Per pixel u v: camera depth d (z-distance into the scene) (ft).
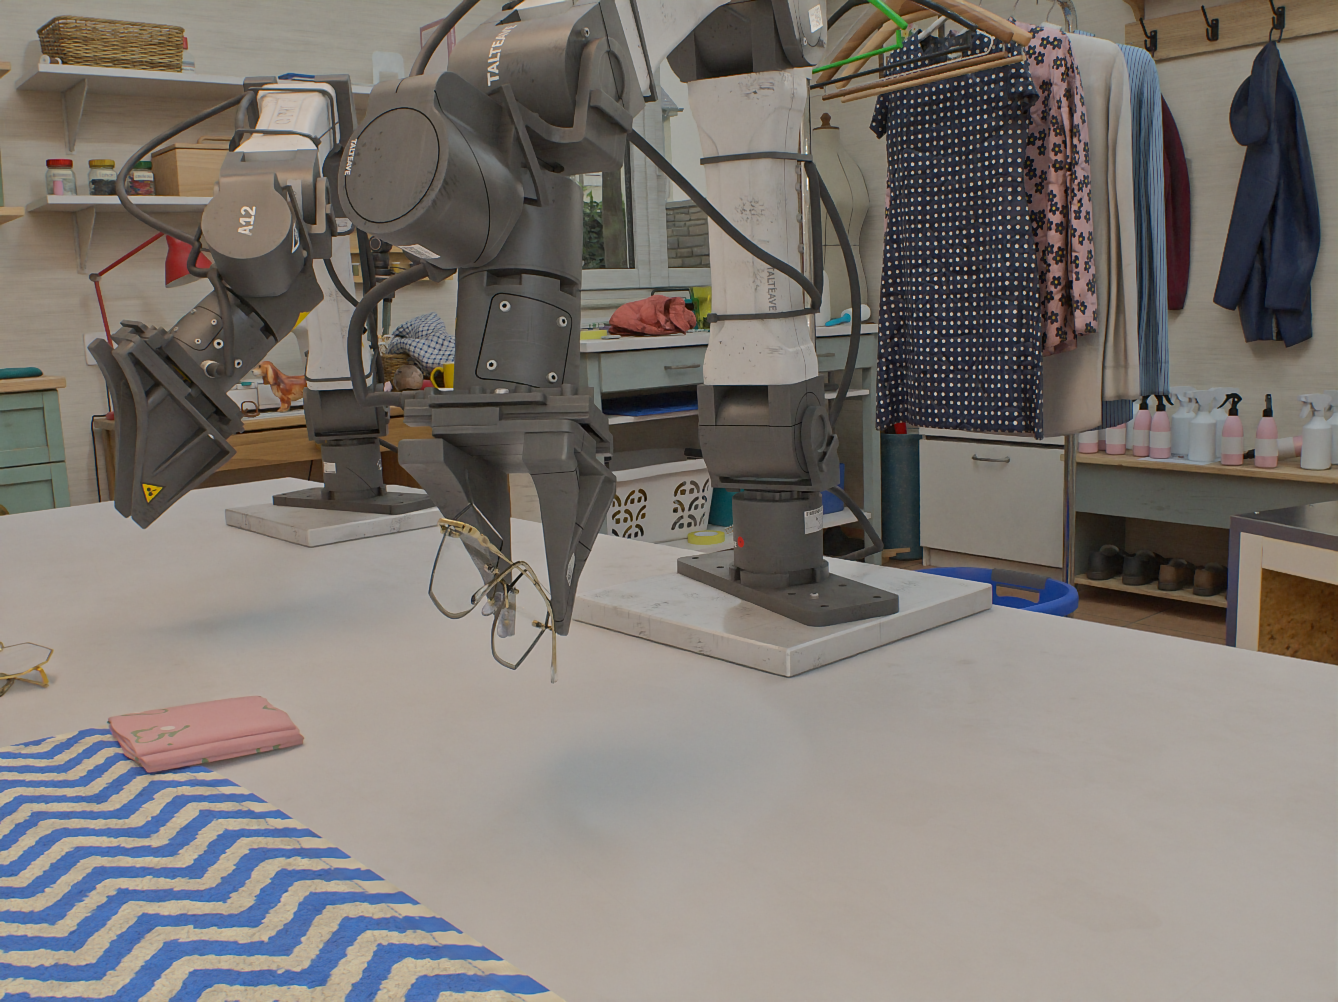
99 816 1.765
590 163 1.835
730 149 2.500
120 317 10.362
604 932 1.416
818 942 1.374
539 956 1.368
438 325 11.194
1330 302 11.326
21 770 1.959
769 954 1.353
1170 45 12.088
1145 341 7.641
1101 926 1.376
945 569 8.548
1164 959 1.299
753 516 2.704
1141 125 7.441
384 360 11.222
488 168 1.619
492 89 1.688
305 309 2.813
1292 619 6.703
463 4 2.253
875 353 13.844
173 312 10.651
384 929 1.413
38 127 9.776
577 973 1.329
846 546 15.454
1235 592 6.744
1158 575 12.285
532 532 3.993
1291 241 11.289
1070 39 7.334
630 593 2.840
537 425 1.631
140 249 9.891
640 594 2.826
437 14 12.006
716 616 2.601
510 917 1.460
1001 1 13.570
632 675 2.408
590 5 1.811
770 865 1.570
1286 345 11.460
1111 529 13.051
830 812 1.726
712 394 2.624
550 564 1.808
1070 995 1.242
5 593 3.372
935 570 8.539
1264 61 10.934
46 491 8.770
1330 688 2.141
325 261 3.709
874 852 1.594
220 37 10.657
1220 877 1.475
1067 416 7.599
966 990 1.262
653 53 2.009
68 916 1.461
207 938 1.401
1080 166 6.965
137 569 3.640
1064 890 1.465
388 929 1.413
